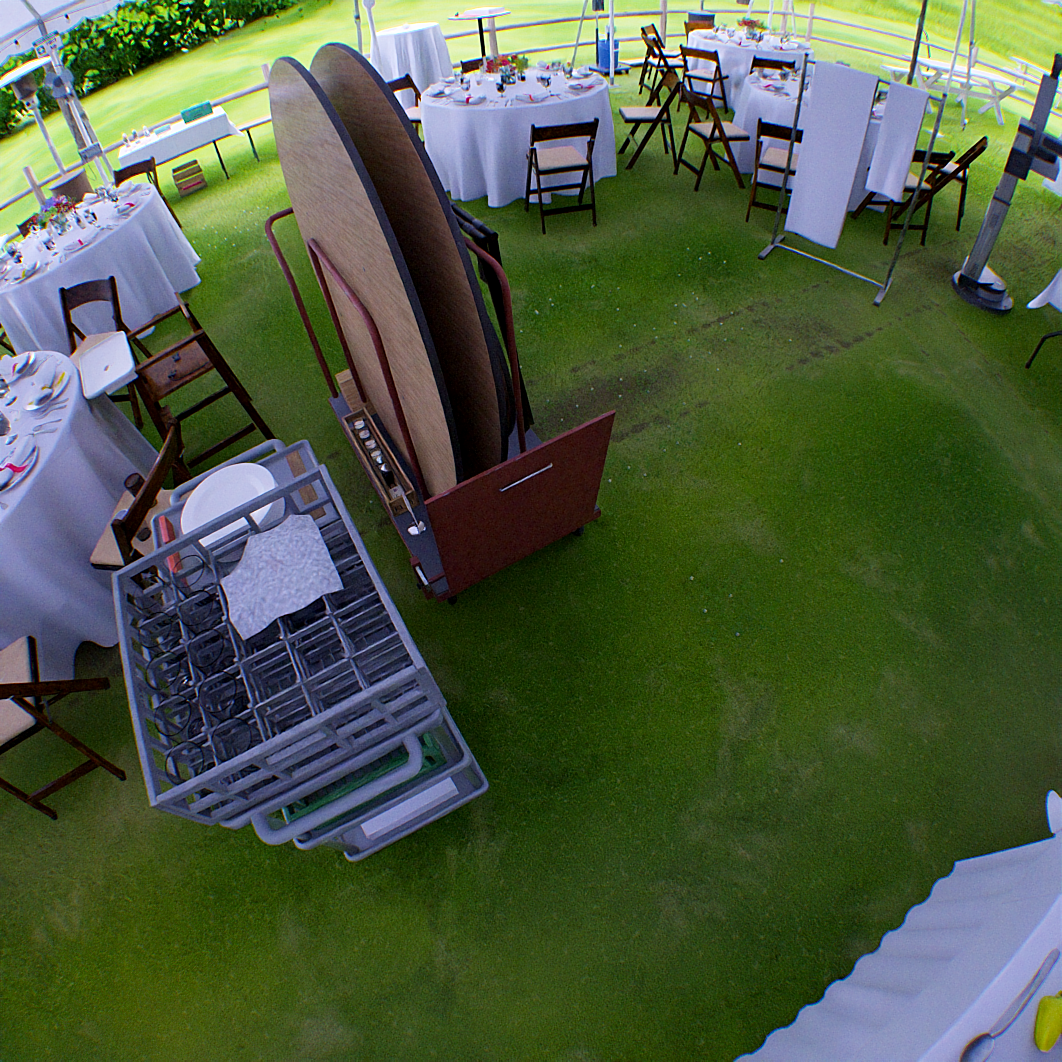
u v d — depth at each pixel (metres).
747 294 3.266
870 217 3.916
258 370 3.177
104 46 16.829
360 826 1.541
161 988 1.378
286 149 1.645
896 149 2.567
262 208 4.740
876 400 2.673
